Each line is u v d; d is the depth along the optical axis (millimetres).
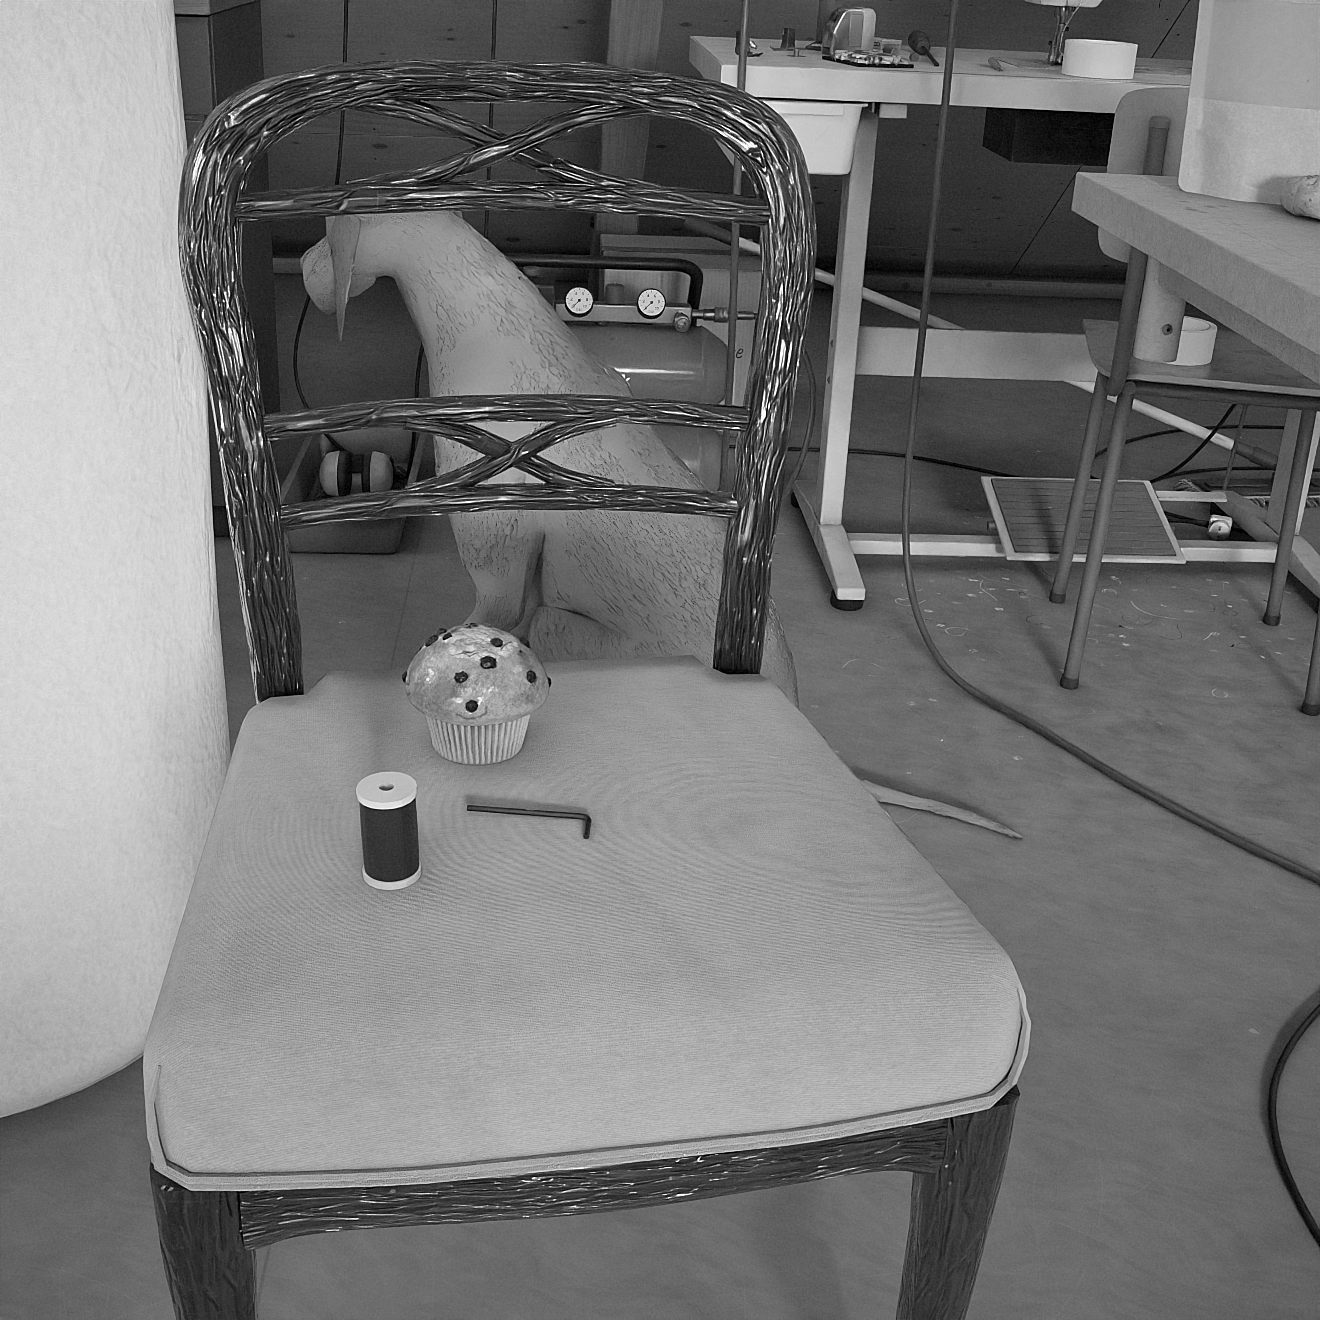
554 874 893
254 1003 787
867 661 2358
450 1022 784
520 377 1843
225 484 1069
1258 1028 1599
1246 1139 1448
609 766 1006
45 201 1146
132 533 1307
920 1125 861
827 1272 1286
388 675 1131
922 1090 837
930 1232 905
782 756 1041
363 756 1010
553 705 1087
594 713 1076
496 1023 785
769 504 1143
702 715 1083
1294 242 1004
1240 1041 1579
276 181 4280
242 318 1042
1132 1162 1416
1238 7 1117
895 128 4022
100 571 1285
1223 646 2465
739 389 3297
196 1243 797
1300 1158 1428
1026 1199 1370
